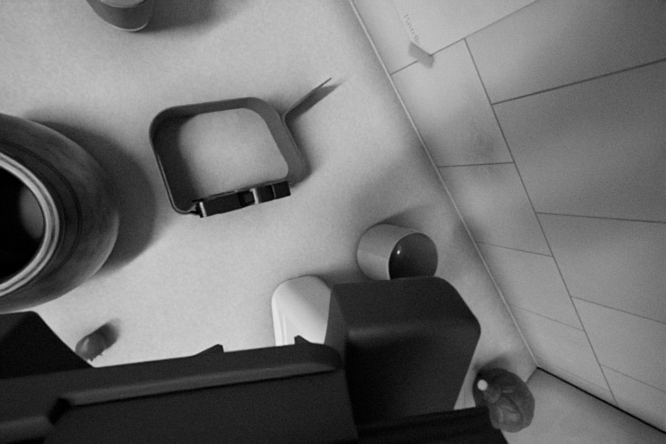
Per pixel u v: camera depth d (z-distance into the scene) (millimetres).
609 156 306
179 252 361
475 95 369
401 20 379
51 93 302
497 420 529
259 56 376
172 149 348
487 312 592
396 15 380
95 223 260
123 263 340
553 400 621
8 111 292
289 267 419
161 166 301
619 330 441
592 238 377
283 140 366
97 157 321
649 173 291
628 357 463
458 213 534
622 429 541
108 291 337
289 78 393
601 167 318
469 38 332
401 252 486
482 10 304
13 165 209
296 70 396
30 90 296
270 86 385
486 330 596
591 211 356
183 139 351
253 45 372
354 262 460
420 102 440
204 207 307
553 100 310
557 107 311
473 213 510
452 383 53
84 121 314
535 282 506
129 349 351
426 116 449
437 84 399
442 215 521
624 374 494
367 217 461
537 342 619
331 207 435
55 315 321
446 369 51
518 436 606
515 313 610
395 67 433
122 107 326
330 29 409
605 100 279
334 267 447
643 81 254
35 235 304
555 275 463
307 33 397
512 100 340
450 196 521
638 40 241
